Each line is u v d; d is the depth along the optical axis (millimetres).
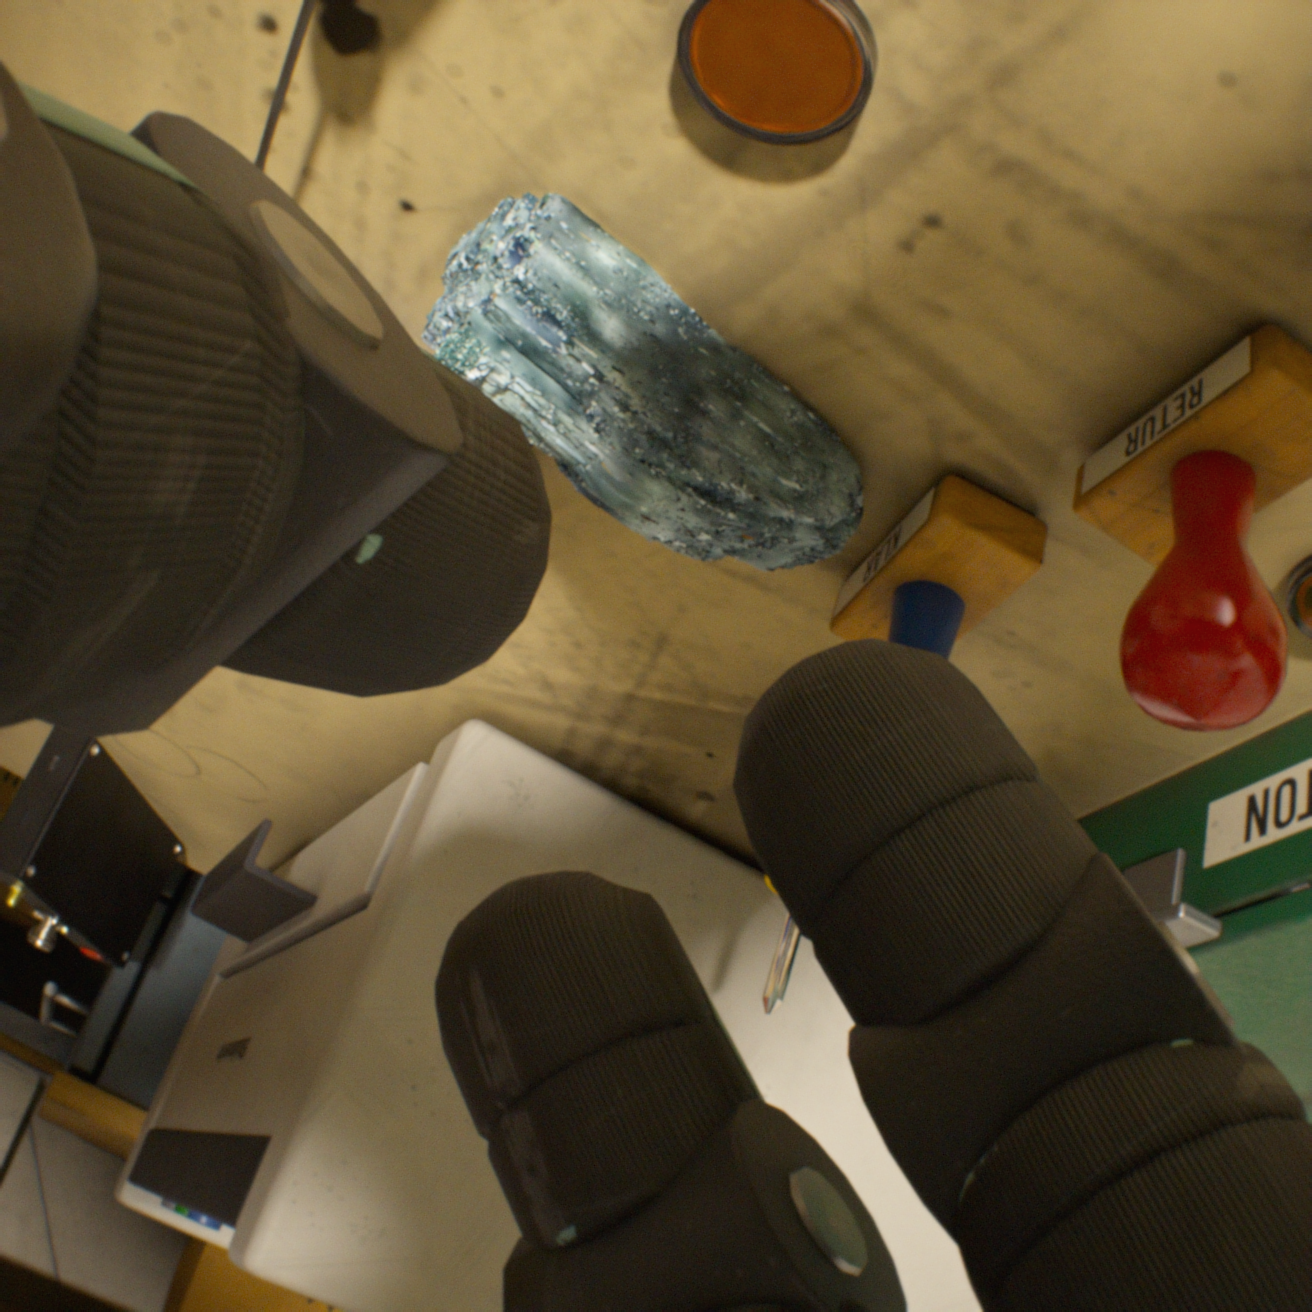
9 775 1581
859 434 290
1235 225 212
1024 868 79
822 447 282
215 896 560
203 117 264
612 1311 78
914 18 201
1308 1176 61
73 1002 991
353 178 269
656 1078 87
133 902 693
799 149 231
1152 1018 70
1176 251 222
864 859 84
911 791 84
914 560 293
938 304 251
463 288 249
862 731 87
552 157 249
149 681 63
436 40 232
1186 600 211
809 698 90
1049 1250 63
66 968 1895
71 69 261
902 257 244
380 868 454
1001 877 79
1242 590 210
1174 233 219
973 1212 69
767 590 350
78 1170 1785
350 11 231
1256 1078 67
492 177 258
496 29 227
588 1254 82
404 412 61
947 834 81
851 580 324
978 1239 69
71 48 255
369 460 59
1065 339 248
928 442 285
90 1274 1730
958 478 285
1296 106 189
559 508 348
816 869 86
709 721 420
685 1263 77
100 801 643
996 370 261
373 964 404
